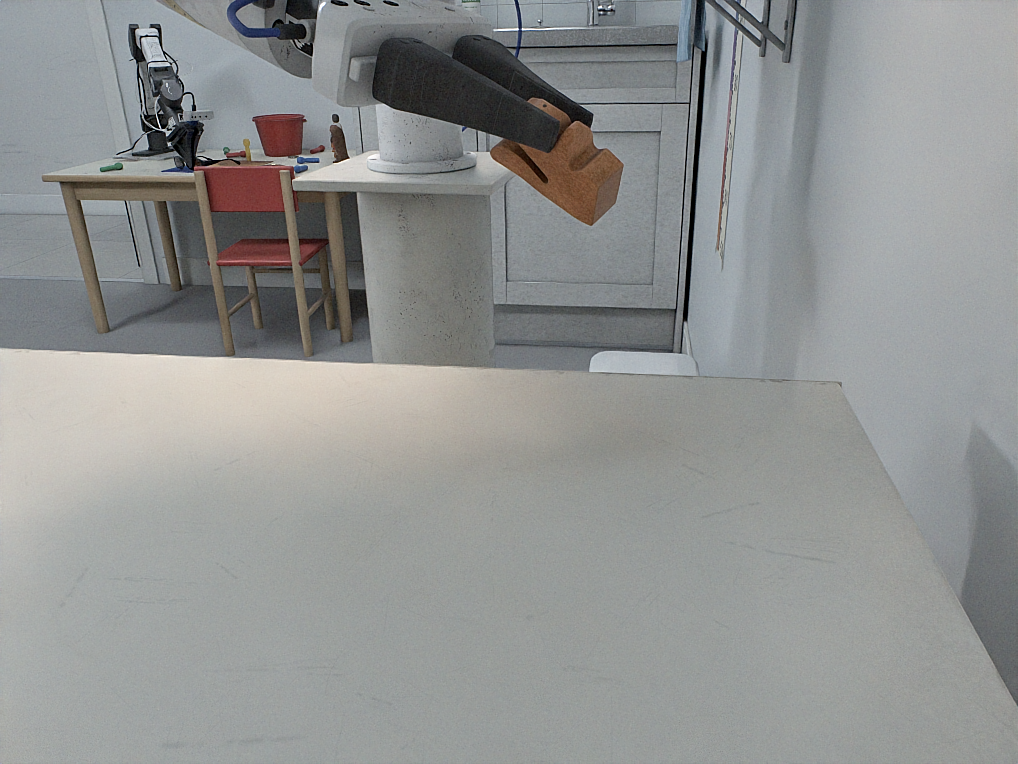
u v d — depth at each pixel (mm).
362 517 306
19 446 365
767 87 1062
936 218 451
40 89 4232
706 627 247
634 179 2201
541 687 226
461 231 885
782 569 272
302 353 2471
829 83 717
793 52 892
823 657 234
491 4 2604
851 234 625
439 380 425
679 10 2531
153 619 255
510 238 2319
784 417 377
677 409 387
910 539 287
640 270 2301
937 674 227
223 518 308
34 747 210
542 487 324
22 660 239
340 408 396
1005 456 358
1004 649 351
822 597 259
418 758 204
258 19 417
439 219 868
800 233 815
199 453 356
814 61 782
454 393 409
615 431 368
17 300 3031
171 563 282
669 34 2000
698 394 403
